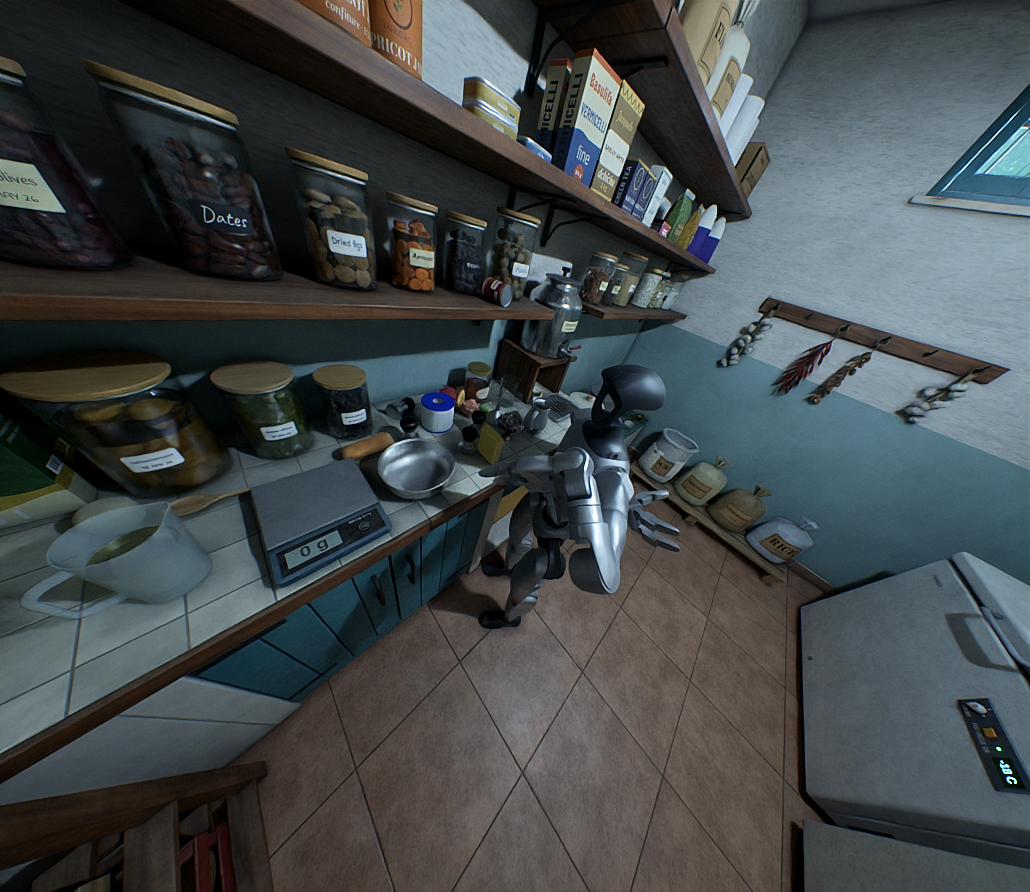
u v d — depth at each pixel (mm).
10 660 333
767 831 940
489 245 841
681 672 1257
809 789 1002
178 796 496
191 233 364
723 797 977
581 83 557
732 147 1107
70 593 390
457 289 691
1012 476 1228
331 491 575
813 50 1251
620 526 457
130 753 473
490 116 464
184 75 375
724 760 1056
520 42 597
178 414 474
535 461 493
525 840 806
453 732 937
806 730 1147
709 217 1334
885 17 1112
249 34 297
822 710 1153
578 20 576
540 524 833
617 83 589
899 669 1042
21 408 417
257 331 591
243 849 646
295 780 788
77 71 331
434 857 749
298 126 465
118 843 457
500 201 781
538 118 716
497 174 658
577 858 804
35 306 267
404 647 1081
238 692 587
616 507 480
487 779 876
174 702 469
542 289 949
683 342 1994
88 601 388
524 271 750
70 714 315
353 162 535
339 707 917
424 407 806
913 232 1215
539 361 1015
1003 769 711
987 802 699
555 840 819
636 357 2275
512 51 597
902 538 1526
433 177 639
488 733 956
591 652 1229
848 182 1293
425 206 514
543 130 658
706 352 1912
